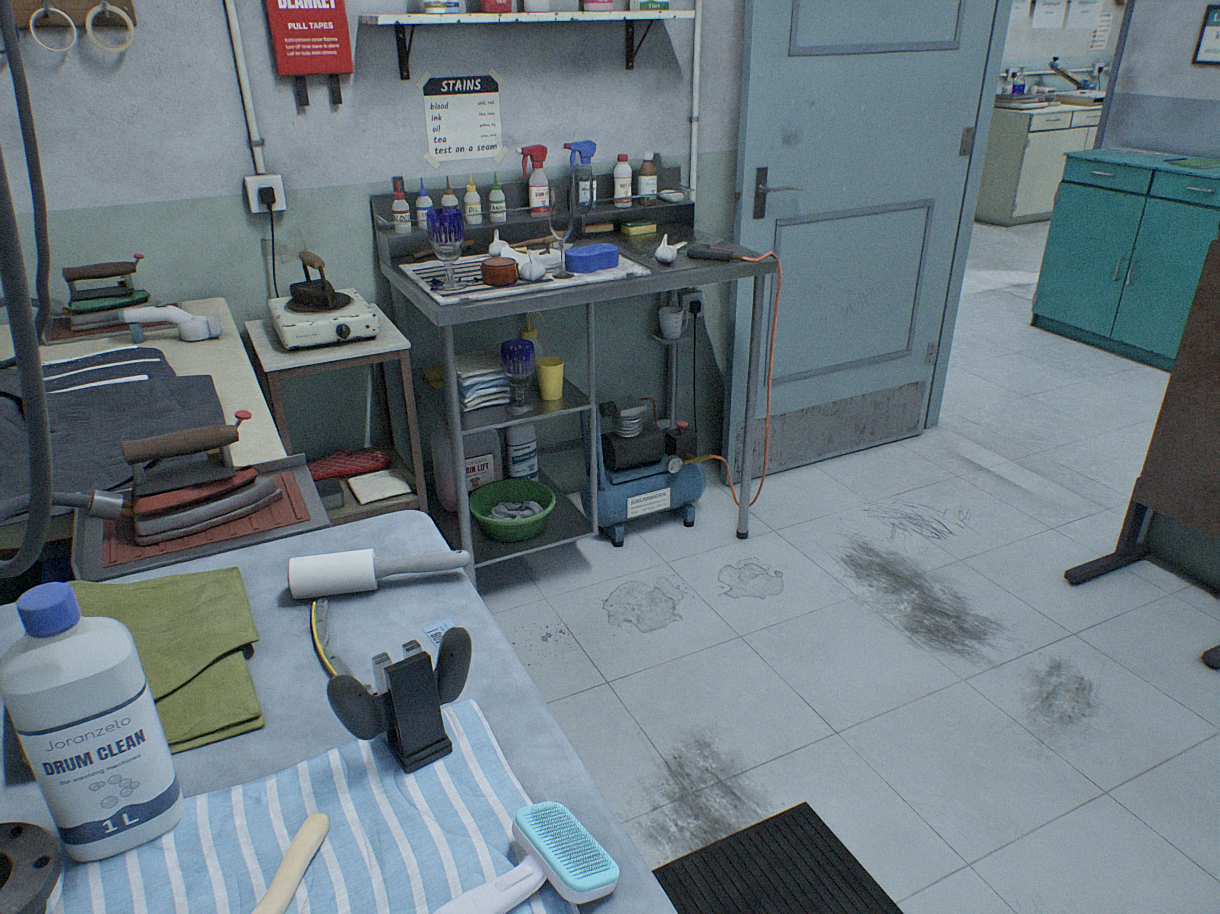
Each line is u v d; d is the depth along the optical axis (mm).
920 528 2877
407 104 2347
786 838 1811
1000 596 2546
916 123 2854
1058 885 1718
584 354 2902
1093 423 3570
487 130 2467
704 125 2759
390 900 741
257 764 876
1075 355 4248
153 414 1596
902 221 2995
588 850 751
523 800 831
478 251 2528
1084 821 1850
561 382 2387
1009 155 6477
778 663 2298
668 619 2467
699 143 2776
